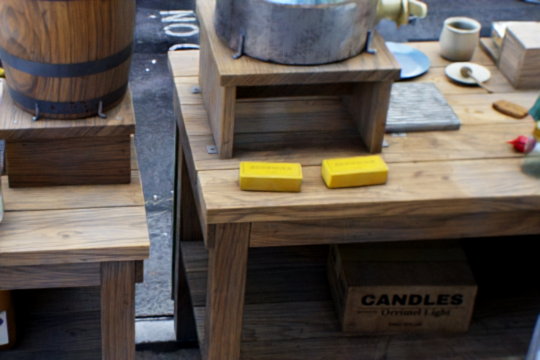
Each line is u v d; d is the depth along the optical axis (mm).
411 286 2288
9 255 1936
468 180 1985
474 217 2010
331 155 2064
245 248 2011
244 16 1945
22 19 1918
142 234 1974
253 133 2144
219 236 1989
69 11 1890
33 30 1919
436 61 2423
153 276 3125
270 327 2382
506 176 1997
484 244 2653
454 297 2309
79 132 2035
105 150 2075
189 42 4532
